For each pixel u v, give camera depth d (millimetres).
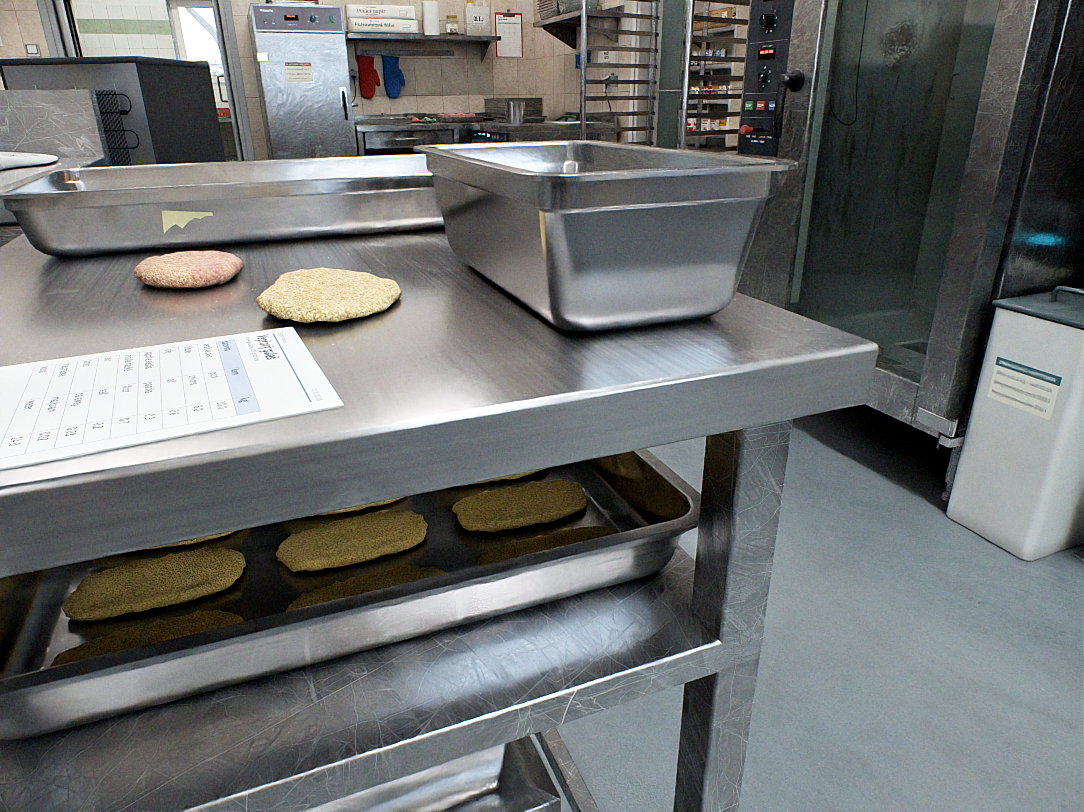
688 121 9974
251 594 563
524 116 5002
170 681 445
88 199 662
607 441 373
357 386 369
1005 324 1615
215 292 559
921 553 1700
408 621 495
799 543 1746
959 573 1627
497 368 391
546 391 359
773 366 397
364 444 323
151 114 2606
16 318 497
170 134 2728
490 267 531
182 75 2803
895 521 1830
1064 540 1684
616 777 1148
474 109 5822
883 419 2410
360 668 493
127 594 544
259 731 444
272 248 727
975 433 1728
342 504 329
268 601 555
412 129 5011
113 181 912
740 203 422
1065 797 1104
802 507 1899
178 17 8736
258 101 5233
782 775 1147
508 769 747
